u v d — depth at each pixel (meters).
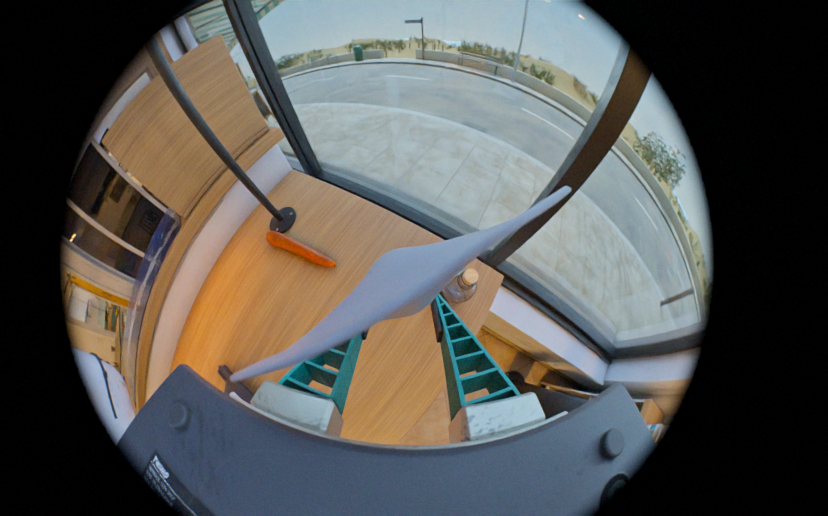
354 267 0.293
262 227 0.351
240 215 0.354
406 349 0.240
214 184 0.219
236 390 0.199
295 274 0.299
